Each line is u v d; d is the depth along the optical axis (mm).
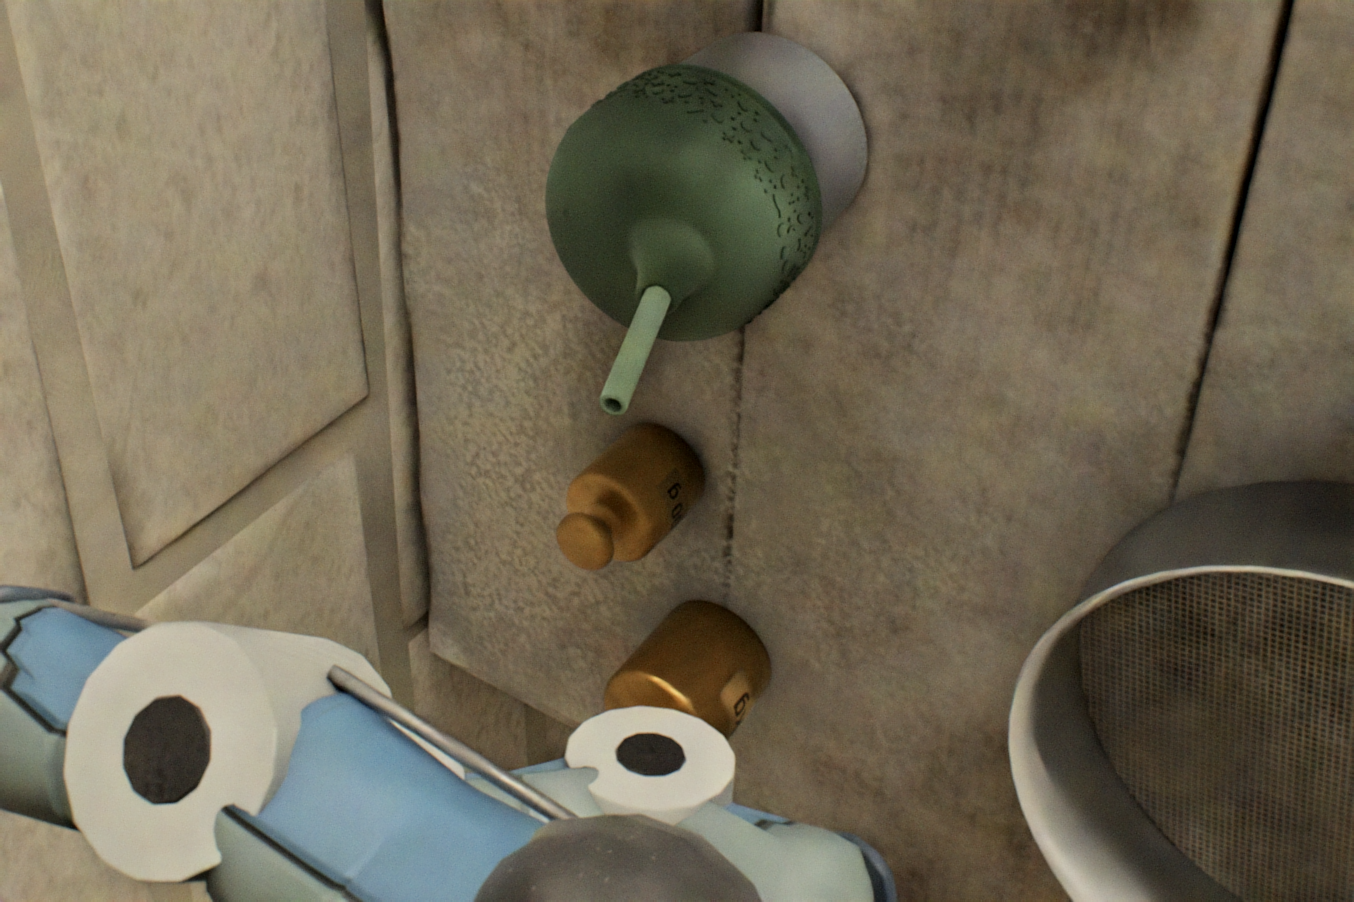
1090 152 526
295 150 664
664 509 666
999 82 532
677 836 188
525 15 629
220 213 641
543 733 1029
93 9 561
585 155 523
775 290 529
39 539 616
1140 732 617
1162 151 512
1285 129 488
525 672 821
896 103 557
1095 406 568
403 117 689
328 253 701
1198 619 579
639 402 690
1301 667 565
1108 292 545
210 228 639
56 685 215
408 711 207
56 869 681
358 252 726
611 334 681
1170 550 534
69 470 623
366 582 809
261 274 671
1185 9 488
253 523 725
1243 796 604
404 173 705
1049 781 604
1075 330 559
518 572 786
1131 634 598
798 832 244
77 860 690
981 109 540
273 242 671
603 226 525
